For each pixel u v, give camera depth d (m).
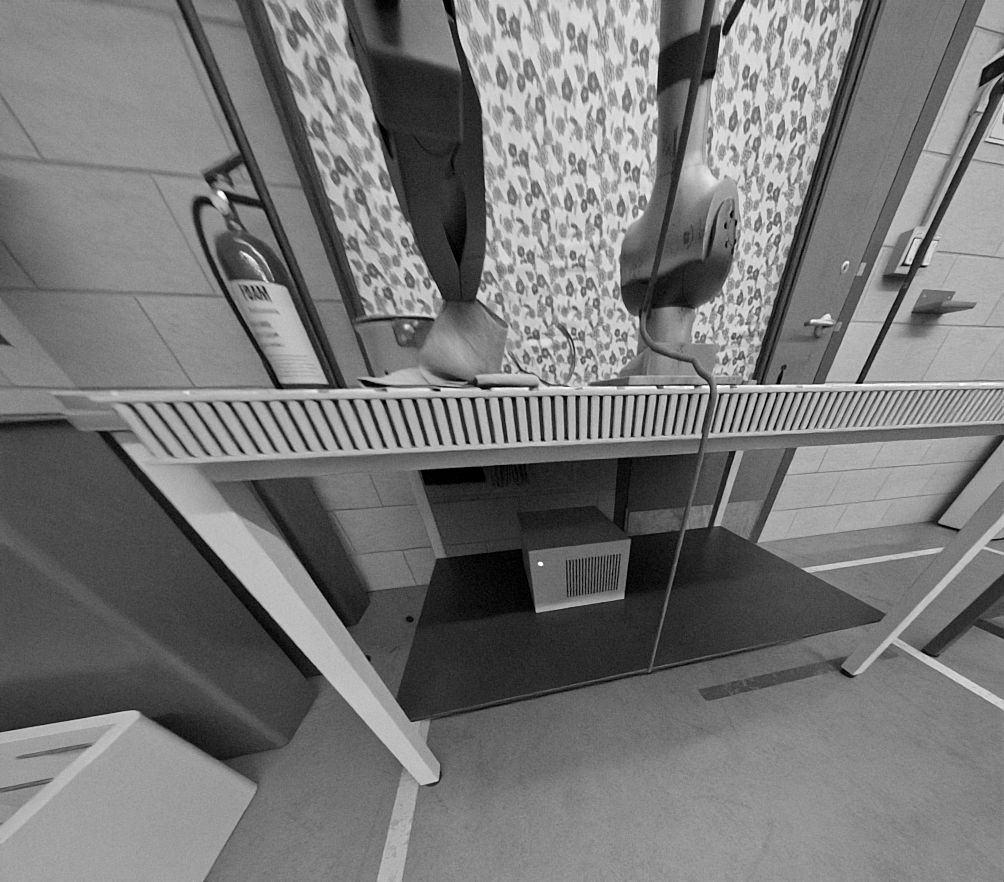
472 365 0.320
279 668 0.821
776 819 0.658
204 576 0.655
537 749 0.797
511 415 0.268
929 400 0.366
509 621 0.877
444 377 0.341
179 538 0.616
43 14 0.577
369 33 0.121
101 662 0.541
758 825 0.650
